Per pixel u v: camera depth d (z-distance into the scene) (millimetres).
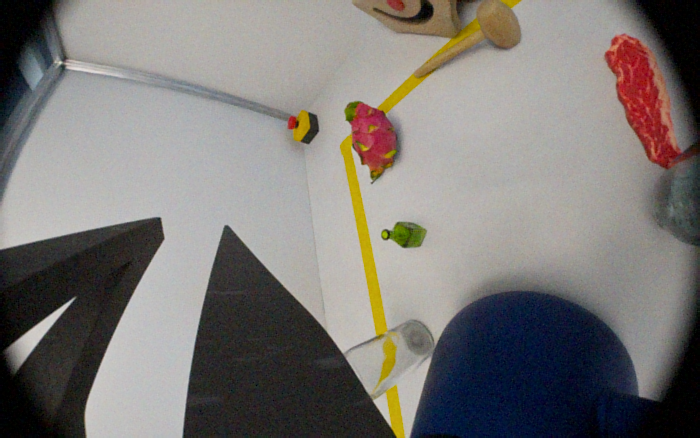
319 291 499
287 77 494
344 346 416
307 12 345
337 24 381
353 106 276
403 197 317
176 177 373
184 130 410
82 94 267
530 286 173
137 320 257
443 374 116
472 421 72
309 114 551
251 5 306
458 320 165
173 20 281
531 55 165
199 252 361
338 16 363
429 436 80
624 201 110
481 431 65
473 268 225
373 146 291
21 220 167
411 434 95
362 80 411
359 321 383
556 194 158
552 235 161
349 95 447
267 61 437
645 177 95
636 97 90
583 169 138
